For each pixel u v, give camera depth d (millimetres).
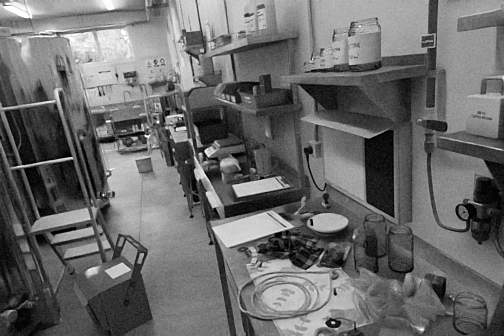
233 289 2251
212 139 3370
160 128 6165
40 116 3594
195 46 4257
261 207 1966
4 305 2053
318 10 1520
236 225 1572
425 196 1116
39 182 3697
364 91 1060
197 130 3356
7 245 2118
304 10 1643
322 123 1383
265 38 1709
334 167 1544
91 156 4104
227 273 2429
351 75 1005
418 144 1098
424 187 1112
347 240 1335
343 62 1182
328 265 1176
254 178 2247
